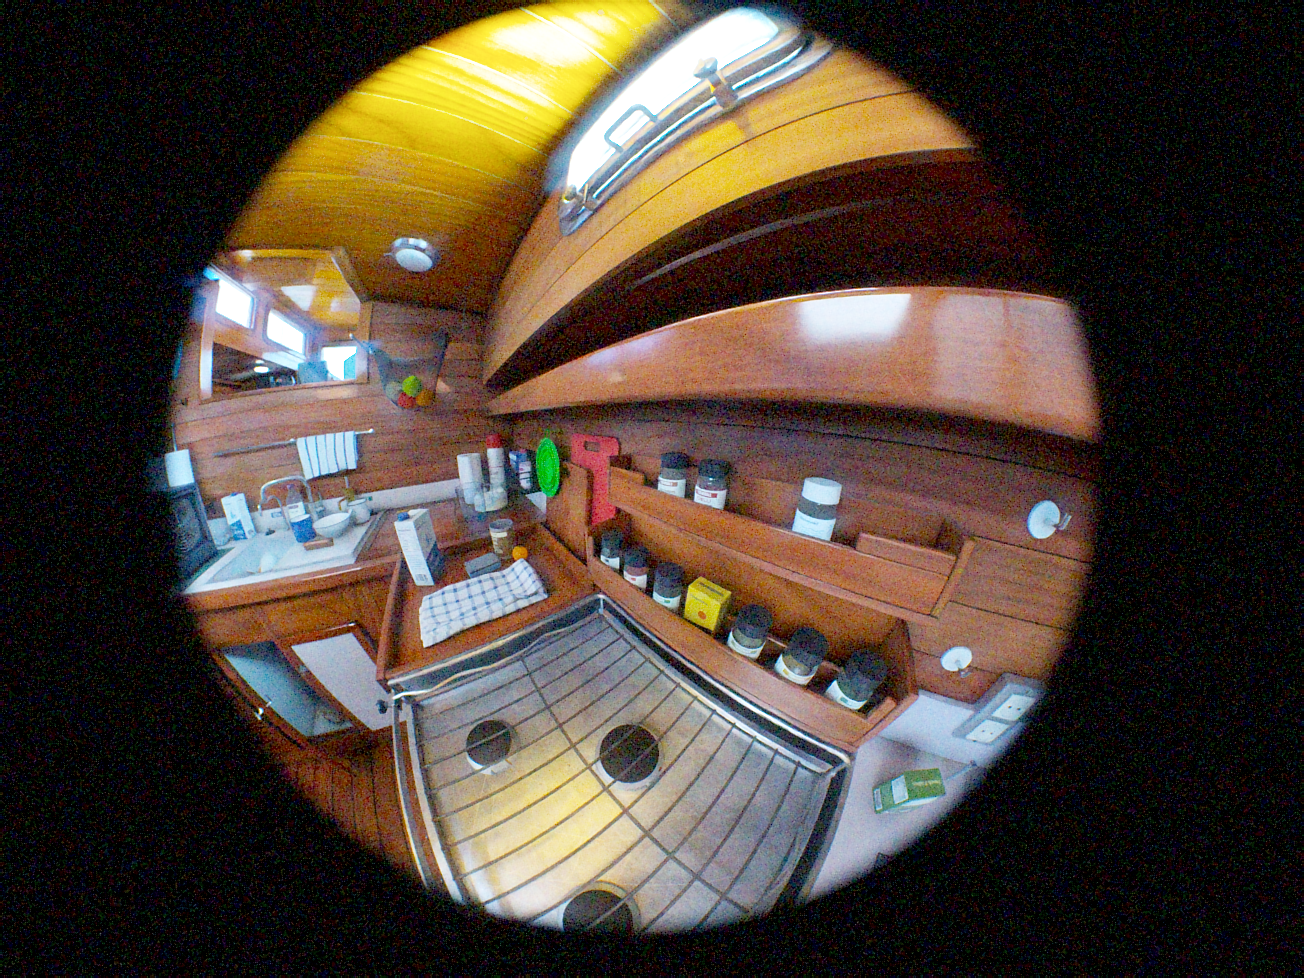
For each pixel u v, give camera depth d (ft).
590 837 0.268
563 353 1.916
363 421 2.172
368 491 2.332
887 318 0.234
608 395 0.830
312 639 0.821
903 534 0.514
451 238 1.382
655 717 0.816
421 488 2.914
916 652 0.419
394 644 0.866
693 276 0.747
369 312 1.849
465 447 3.391
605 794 0.446
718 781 0.476
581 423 2.025
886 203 0.200
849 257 0.425
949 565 0.306
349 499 1.999
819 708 0.430
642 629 1.164
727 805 0.367
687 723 0.773
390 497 2.564
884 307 0.232
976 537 0.316
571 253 0.919
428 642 0.965
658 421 1.359
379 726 1.102
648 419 1.417
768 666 0.743
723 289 0.816
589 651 1.226
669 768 0.517
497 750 0.525
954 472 0.384
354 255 1.035
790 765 0.465
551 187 1.006
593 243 0.780
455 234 1.347
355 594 1.281
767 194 0.315
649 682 0.945
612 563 1.329
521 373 2.686
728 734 0.634
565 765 0.554
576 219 0.826
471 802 0.271
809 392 0.372
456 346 2.954
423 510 1.597
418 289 2.051
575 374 0.991
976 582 0.294
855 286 0.514
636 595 1.094
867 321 0.261
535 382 1.387
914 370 0.221
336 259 0.876
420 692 0.583
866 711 0.367
